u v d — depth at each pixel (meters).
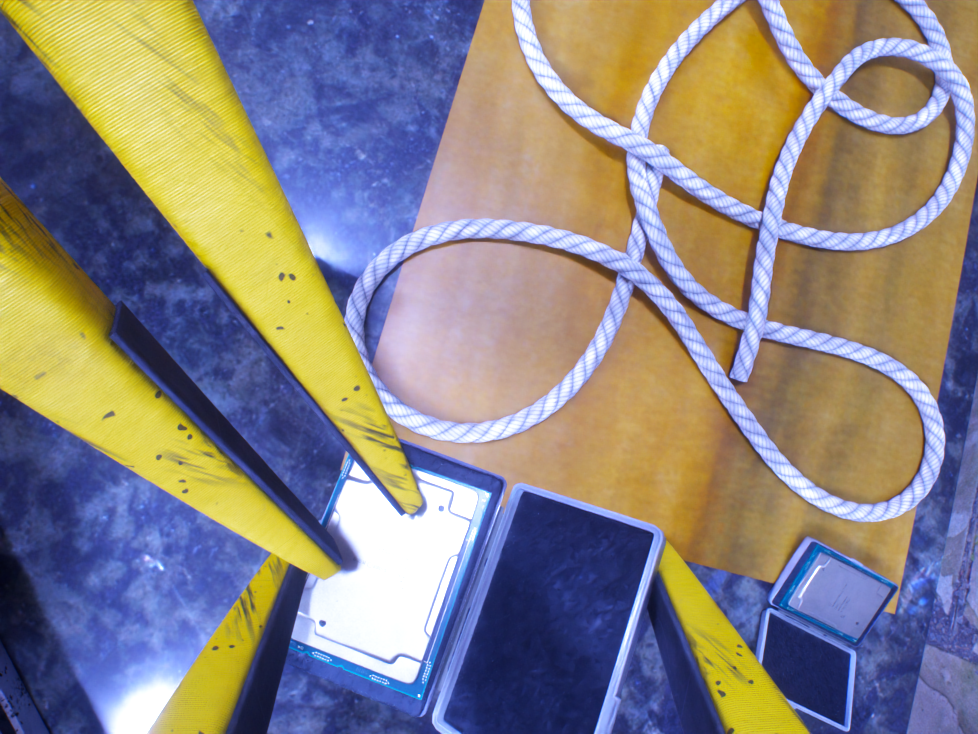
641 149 0.299
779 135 0.334
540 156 0.309
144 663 0.264
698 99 0.327
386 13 0.302
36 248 0.083
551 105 0.312
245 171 0.086
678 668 0.112
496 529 0.149
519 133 0.308
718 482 0.314
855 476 0.328
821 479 0.324
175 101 0.079
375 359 0.289
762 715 0.095
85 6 0.071
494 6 0.311
